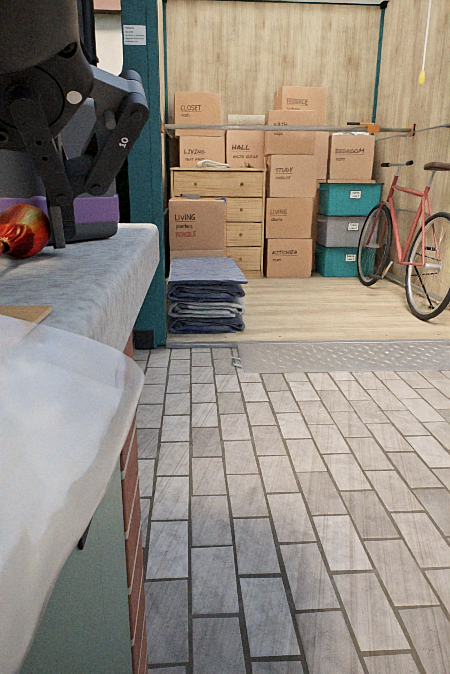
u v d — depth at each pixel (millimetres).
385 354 2537
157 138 2343
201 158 4557
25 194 322
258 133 4515
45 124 215
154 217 2444
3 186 332
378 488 1452
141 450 1645
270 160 4214
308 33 4697
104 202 362
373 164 5003
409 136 4152
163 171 4398
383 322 3084
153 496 1409
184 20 4601
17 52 173
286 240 4390
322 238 4557
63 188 257
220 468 1548
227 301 2842
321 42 4726
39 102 210
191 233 3590
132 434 526
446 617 1025
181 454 1622
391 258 4577
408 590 1090
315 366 2383
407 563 1167
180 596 1069
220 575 1127
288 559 1178
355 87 4857
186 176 4157
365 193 4332
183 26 4614
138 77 236
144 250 368
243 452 1639
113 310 220
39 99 212
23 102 205
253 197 4643
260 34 4674
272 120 4119
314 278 4465
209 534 1256
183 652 942
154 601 1056
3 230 255
